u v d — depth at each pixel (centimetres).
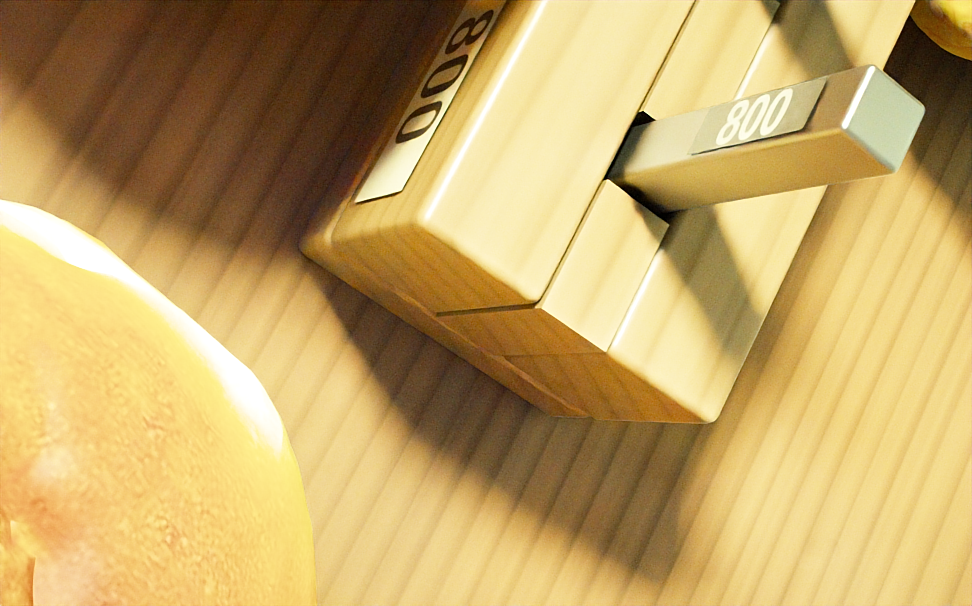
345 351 21.5
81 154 20.1
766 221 19.8
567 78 18.6
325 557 21.3
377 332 21.8
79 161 20.1
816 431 25.0
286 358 21.2
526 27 18.5
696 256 19.3
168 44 20.6
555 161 18.5
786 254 19.9
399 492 21.8
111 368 16.2
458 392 22.3
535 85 18.4
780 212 19.9
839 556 25.1
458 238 17.9
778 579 24.6
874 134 15.5
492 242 18.1
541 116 18.4
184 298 20.6
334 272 21.2
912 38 26.2
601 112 18.8
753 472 24.5
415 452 22.0
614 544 23.3
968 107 26.7
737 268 19.6
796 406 24.9
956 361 26.3
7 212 18.4
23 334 15.9
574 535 23.0
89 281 16.8
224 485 17.0
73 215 20.0
